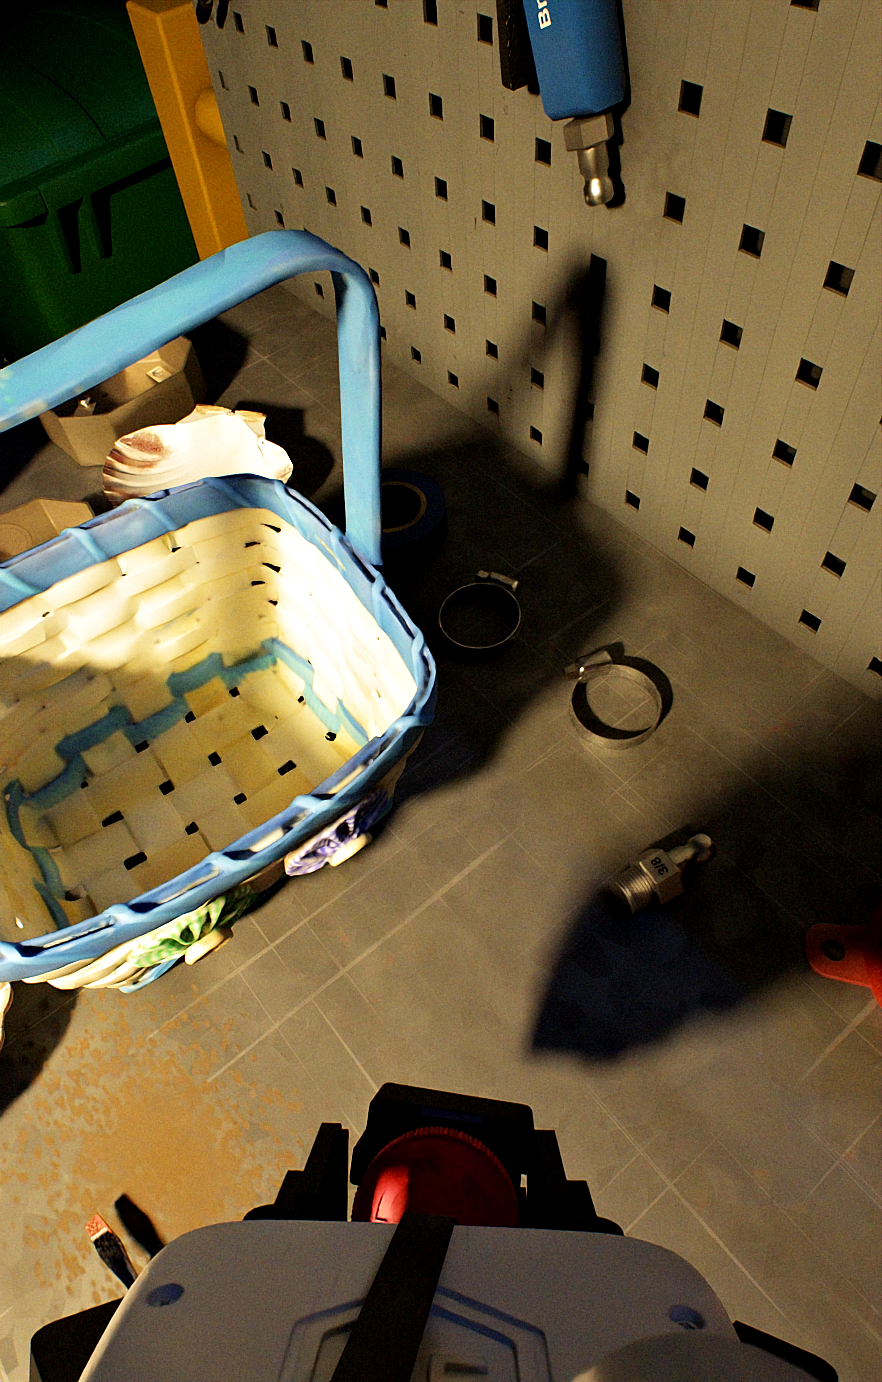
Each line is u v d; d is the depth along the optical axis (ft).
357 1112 1.031
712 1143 0.981
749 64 0.933
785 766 1.256
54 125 3.425
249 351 1.997
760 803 1.225
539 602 1.477
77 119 3.461
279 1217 0.600
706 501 1.364
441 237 1.531
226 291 0.697
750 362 1.148
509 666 1.403
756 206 1.018
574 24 0.983
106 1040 1.105
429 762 1.310
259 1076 1.064
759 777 1.249
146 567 1.158
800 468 1.179
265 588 1.278
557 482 1.649
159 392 1.743
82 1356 0.490
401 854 1.225
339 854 0.995
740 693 1.336
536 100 1.192
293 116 1.693
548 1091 1.028
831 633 1.303
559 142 1.200
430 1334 0.412
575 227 1.264
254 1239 0.487
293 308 2.090
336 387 1.886
